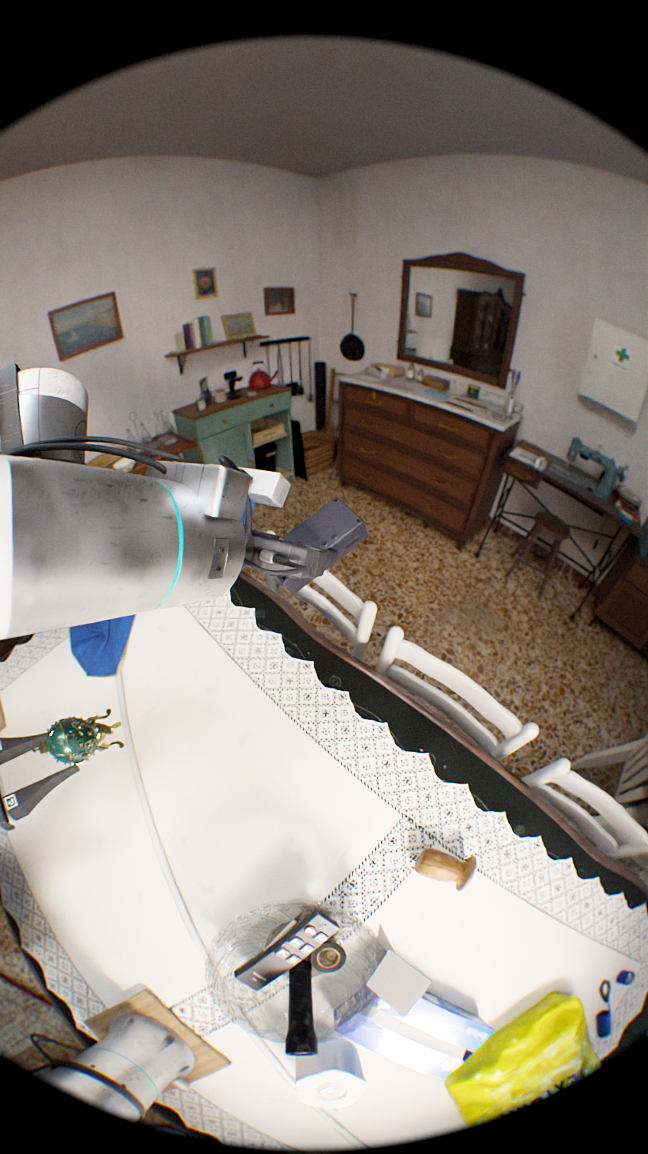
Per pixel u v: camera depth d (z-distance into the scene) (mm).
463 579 1895
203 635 711
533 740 1204
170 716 582
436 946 286
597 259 605
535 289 1003
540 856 358
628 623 1325
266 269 1598
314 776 510
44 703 575
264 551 297
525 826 405
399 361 1996
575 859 333
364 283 1706
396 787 489
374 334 1974
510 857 372
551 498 1750
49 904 284
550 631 1604
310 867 402
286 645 693
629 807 521
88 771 488
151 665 658
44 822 398
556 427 1462
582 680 1370
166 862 385
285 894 370
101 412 1548
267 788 496
